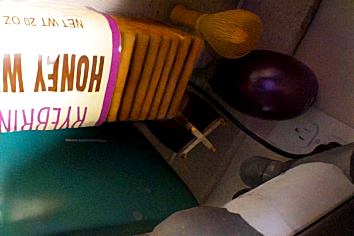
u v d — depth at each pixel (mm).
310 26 307
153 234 82
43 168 288
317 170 80
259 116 303
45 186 267
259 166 168
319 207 71
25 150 307
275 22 327
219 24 283
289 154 262
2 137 325
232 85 304
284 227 69
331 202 71
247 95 292
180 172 517
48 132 348
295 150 334
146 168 335
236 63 302
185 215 78
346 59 276
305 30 307
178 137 371
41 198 253
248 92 289
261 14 343
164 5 335
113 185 292
